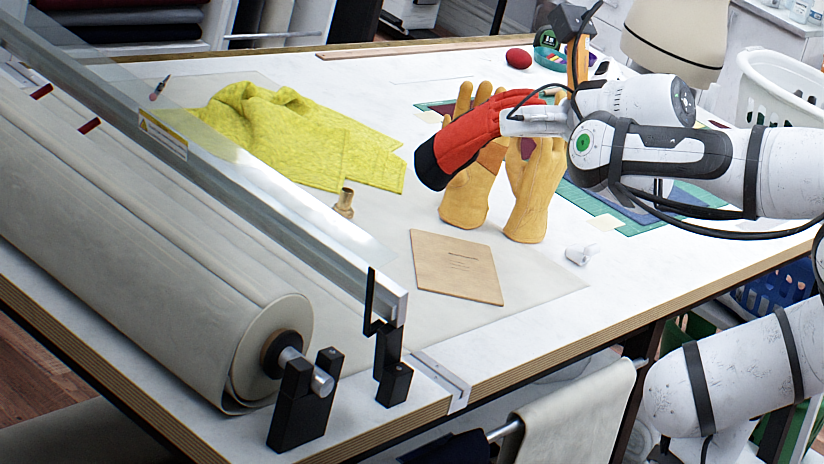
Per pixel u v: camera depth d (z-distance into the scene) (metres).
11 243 1.861
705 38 4.009
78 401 3.196
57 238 1.777
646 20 4.045
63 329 1.733
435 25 7.110
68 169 1.805
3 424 3.025
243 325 1.645
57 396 3.184
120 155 2.218
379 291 1.827
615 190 1.823
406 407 1.849
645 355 2.527
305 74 2.878
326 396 1.692
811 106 3.683
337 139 2.551
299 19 4.914
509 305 2.239
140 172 2.189
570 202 2.766
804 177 1.722
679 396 1.772
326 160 2.481
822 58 5.781
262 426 1.690
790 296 3.770
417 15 6.616
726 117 5.726
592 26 2.056
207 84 2.626
